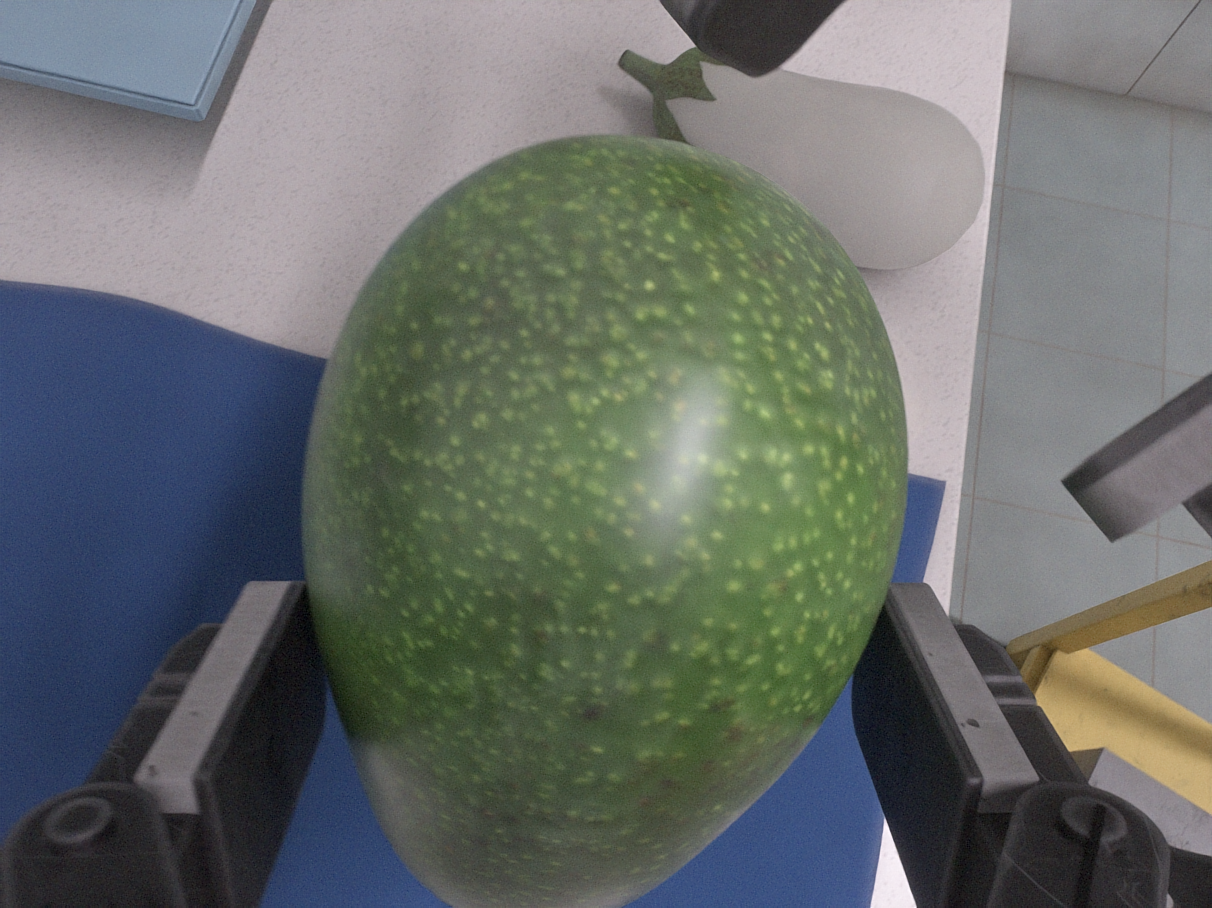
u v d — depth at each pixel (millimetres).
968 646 120
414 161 505
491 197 104
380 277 108
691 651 95
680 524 91
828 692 108
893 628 117
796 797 413
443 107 516
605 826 106
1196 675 1332
